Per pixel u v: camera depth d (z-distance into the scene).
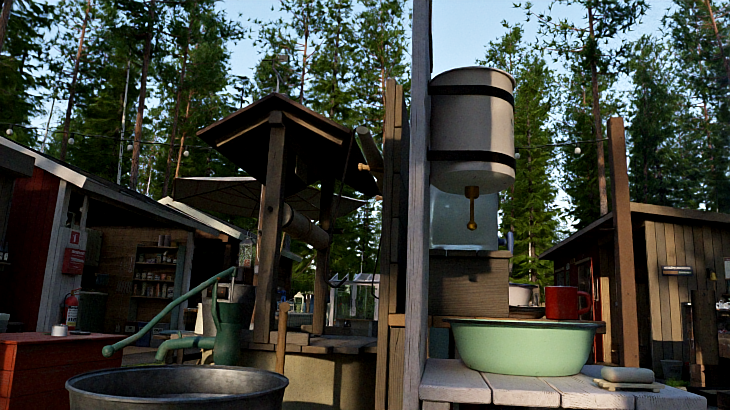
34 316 5.588
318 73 28.275
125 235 9.270
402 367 1.228
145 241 8.926
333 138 2.205
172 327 8.560
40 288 5.654
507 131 0.972
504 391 0.704
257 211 7.062
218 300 2.140
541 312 1.476
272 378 1.314
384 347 1.225
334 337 2.738
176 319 8.695
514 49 26.248
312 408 2.072
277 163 2.204
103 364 3.515
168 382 1.325
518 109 27.130
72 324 5.715
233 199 6.566
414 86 0.848
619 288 3.449
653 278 7.075
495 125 0.957
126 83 20.720
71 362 3.192
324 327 3.023
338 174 3.223
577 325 0.839
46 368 2.974
